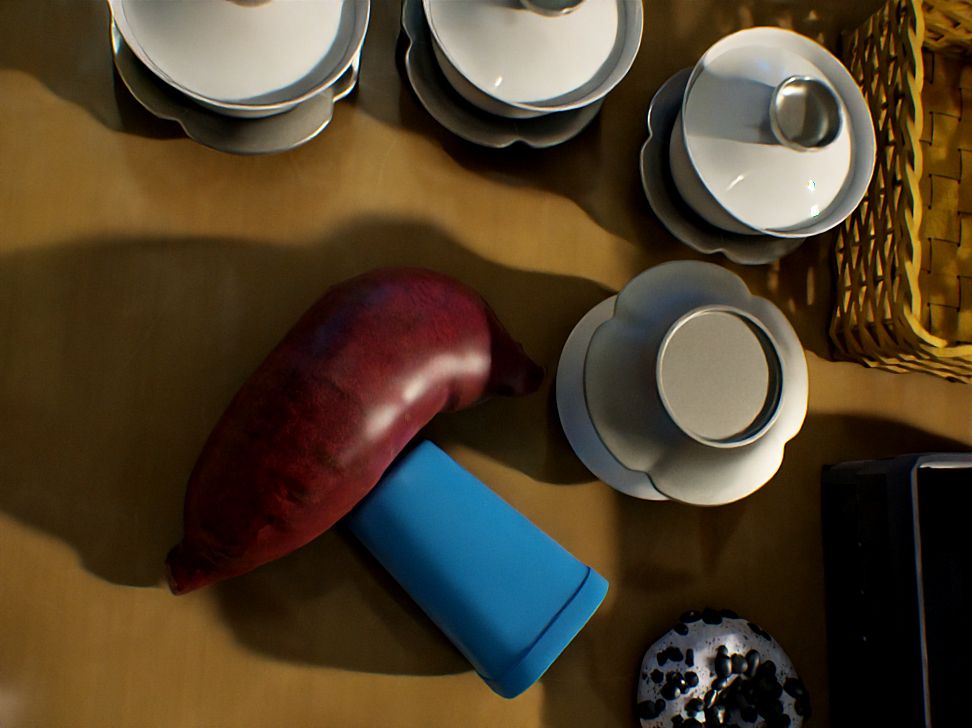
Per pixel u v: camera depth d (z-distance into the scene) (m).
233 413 0.357
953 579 0.504
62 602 0.386
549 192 0.470
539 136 0.450
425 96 0.435
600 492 0.458
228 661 0.401
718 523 0.473
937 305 0.524
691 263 0.413
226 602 0.404
